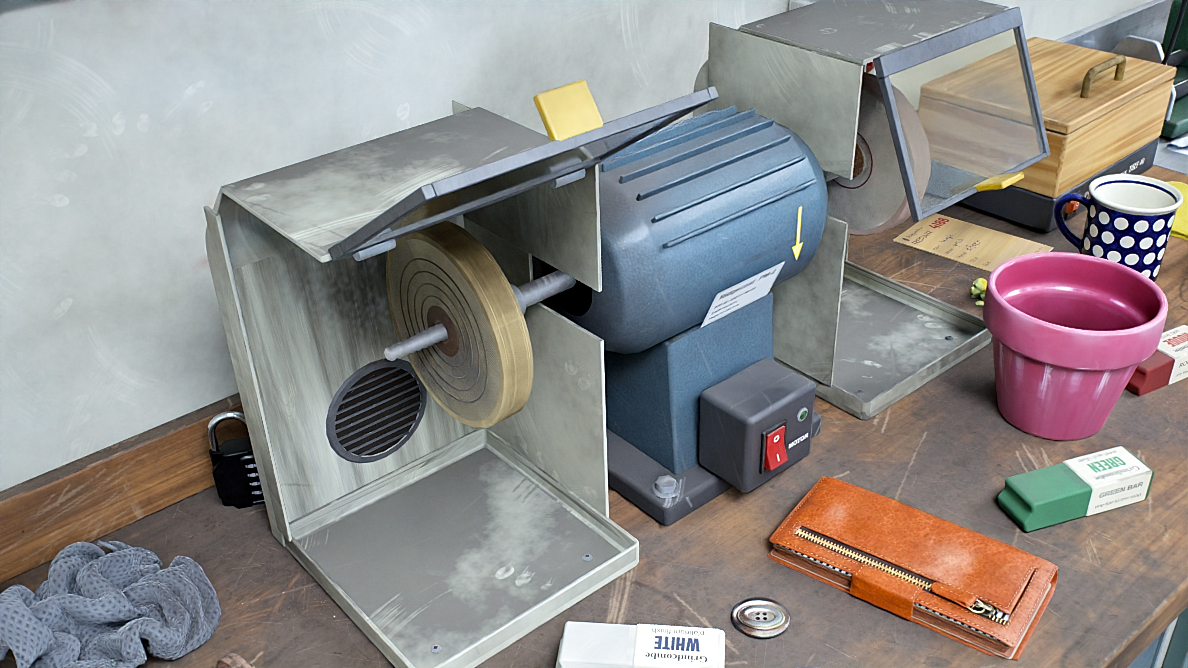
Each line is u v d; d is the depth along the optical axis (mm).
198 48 841
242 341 788
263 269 796
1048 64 1405
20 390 854
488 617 829
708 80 1013
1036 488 891
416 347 770
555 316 840
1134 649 811
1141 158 1412
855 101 894
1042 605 823
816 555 849
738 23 1205
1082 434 982
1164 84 1373
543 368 882
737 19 1202
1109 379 936
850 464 971
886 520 877
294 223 664
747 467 889
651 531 908
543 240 815
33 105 782
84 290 856
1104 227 1178
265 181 717
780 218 869
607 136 576
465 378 786
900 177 977
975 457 973
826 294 996
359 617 816
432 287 775
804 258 913
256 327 811
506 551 888
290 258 807
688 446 929
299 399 860
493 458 989
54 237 826
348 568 878
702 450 925
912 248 1301
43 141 795
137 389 916
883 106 964
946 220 1355
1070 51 1444
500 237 861
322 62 910
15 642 758
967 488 939
